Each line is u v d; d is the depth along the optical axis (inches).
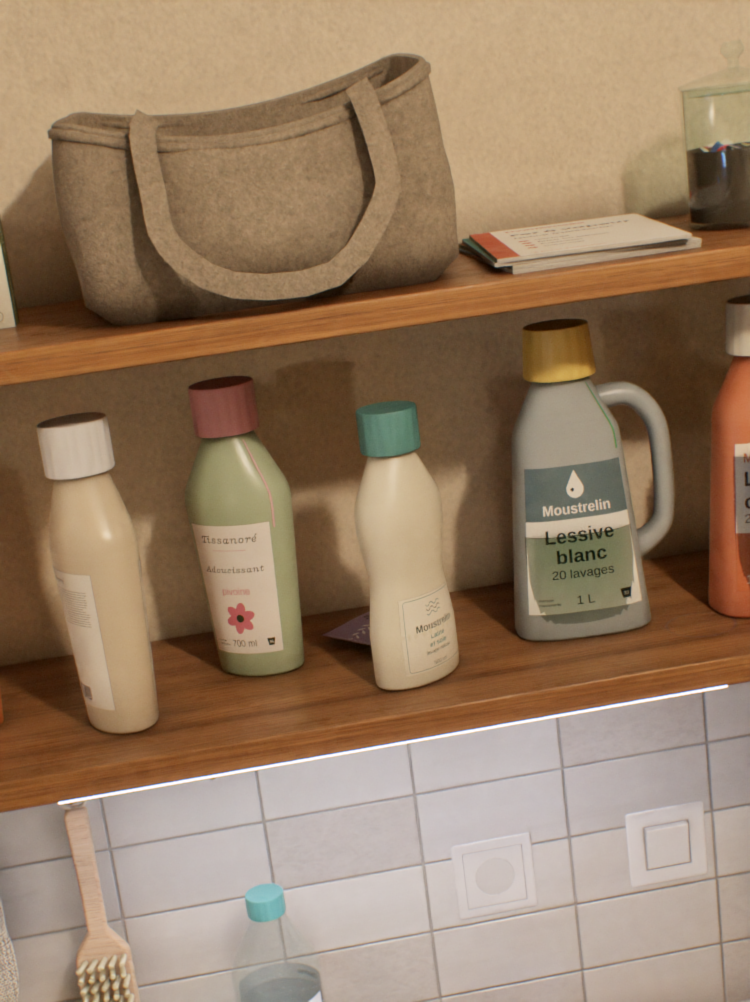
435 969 62.34
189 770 47.32
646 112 55.48
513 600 56.80
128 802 58.71
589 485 51.06
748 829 62.76
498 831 61.20
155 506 56.42
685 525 59.52
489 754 60.34
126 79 52.71
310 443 56.67
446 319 45.07
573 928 62.72
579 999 63.56
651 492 59.00
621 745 61.05
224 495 50.66
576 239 48.54
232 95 53.33
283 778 59.36
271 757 47.59
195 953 60.62
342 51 53.49
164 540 56.77
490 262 47.14
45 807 58.28
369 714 48.17
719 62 55.42
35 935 59.54
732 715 61.42
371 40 53.54
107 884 59.39
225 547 51.20
